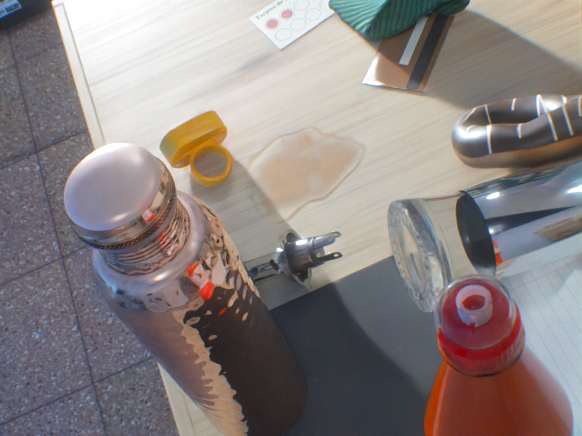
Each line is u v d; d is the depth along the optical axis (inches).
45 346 75.54
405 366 26.13
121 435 69.69
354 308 27.48
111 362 73.24
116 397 71.49
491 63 31.19
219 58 34.36
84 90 35.20
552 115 25.59
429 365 25.98
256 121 32.33
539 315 26.05
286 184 30.54
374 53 32.67
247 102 32.89
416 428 25.12
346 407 25.92
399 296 27.33
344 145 30.86
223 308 20.68
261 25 34.71
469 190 24.70
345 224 29.22
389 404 25.66
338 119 31.50
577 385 24.74
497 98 30.37
